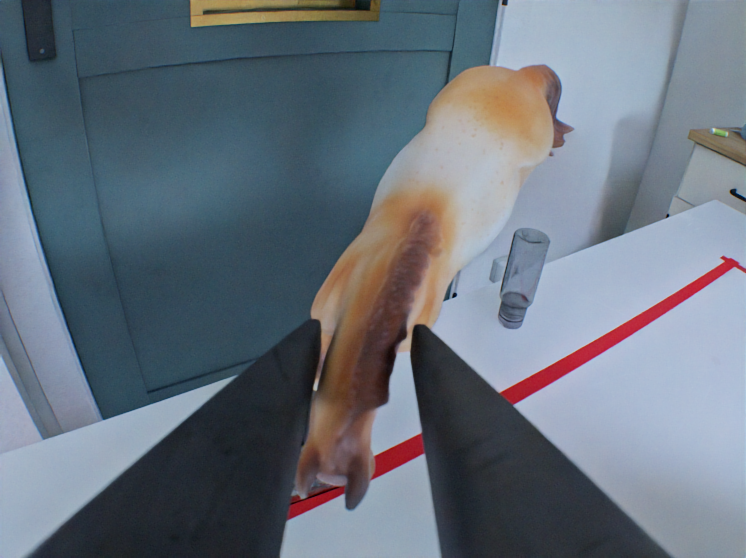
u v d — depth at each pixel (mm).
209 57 748
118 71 681
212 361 1085
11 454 319
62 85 643
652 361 475
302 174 968
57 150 688
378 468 355
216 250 952
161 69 723
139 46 679
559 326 512
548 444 83
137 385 997
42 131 660
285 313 1128
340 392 123
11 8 544
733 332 526
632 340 501
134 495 61
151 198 827
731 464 367
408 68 964
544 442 83
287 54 816
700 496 342
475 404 96
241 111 835
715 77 1318
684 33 1357
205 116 805
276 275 1061
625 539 58
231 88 803
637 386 444
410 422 394
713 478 356
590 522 62
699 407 424
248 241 981
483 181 177
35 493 297
